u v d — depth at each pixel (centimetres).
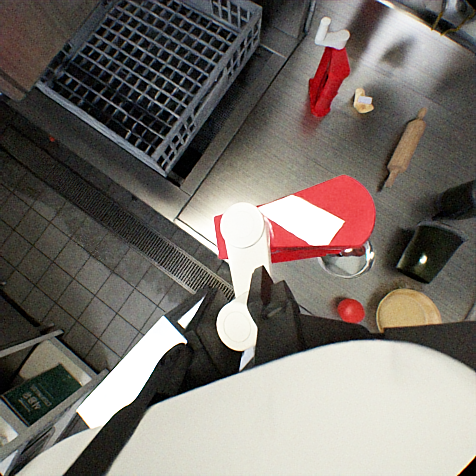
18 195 162.5
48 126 69.1
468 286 54.9
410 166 59.5
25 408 100.6
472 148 58.8
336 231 13.5
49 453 5.1
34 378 114.7
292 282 58.0
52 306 150.5
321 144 62.0
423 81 58.5
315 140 62.3
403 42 54.0
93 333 146.2
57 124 68.9
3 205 162.4
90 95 86.2
